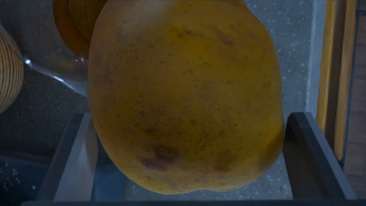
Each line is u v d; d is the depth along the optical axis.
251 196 0.332
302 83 0.310
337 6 1.001
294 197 0.164
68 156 0.147
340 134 0.965
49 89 0.401
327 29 0.585
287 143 0.174
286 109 0.316
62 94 0.396
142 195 0.370
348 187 0.133
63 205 0.112
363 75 1.127
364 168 1.142
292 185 0.166
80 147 0.152
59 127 0.400
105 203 0.113
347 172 1.160
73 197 0.140
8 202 0.370
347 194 0.131
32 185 0.358
